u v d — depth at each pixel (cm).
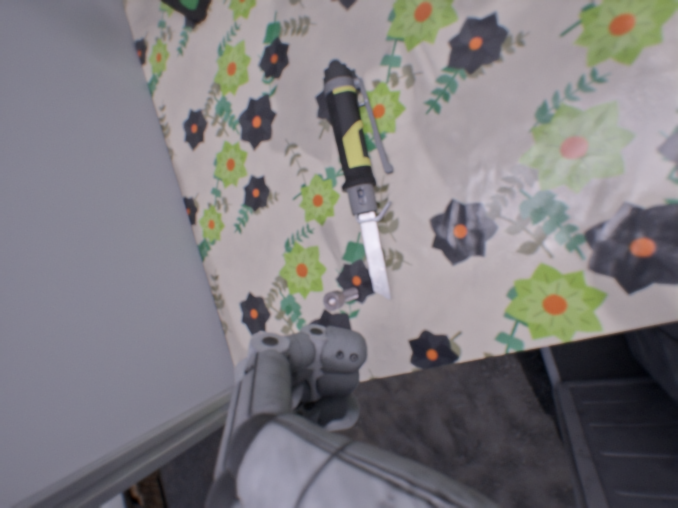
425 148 27.8
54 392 27.1
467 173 26.2
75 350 29.3
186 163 44.4
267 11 35.5
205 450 166.9
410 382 107.0
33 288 28.5
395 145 29.1
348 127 28.5
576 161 22.5
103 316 32.1
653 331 42.8
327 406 17.4
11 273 27.6
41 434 25.6
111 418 29.6
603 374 66.2
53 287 29.7
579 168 22.5
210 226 42.8
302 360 13.2
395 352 30.5
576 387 66.6
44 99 35.0
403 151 28.8
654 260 20.8
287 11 34.1
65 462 26.1
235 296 41.2
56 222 31.7
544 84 23.2
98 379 29.9
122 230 36.8
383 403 112.6
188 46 42.5
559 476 87.1
